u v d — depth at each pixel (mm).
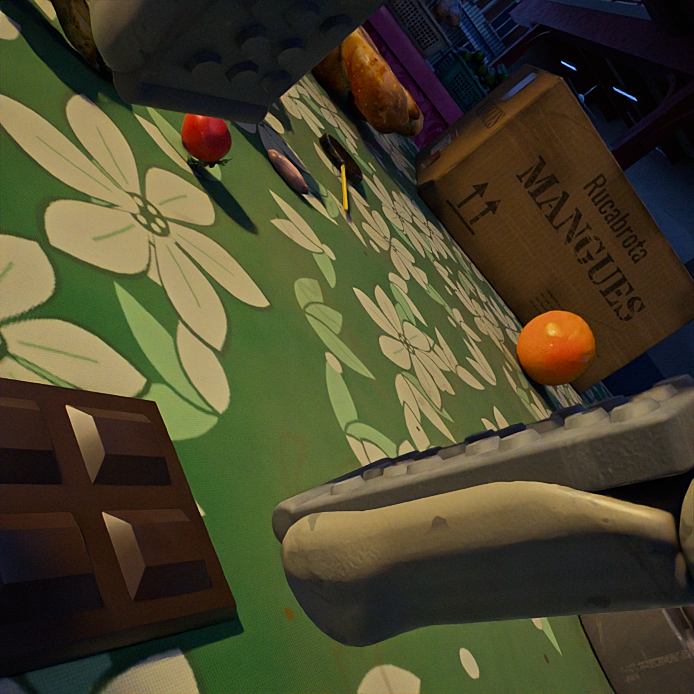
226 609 163
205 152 308
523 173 860
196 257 267
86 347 183
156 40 56
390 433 324
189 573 156
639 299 944
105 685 131
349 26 61
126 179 258
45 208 205
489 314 780
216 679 153
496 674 267
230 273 284
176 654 148
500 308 884
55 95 251
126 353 196
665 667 356
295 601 191
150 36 56
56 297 185
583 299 941
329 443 265
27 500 135
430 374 439
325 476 247
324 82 757
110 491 154
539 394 738
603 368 994
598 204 881
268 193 384
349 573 52
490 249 905
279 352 277
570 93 821
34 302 177
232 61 60
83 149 245
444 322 558
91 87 280
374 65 711
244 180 365
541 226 891
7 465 134
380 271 485
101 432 157
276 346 278
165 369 207
